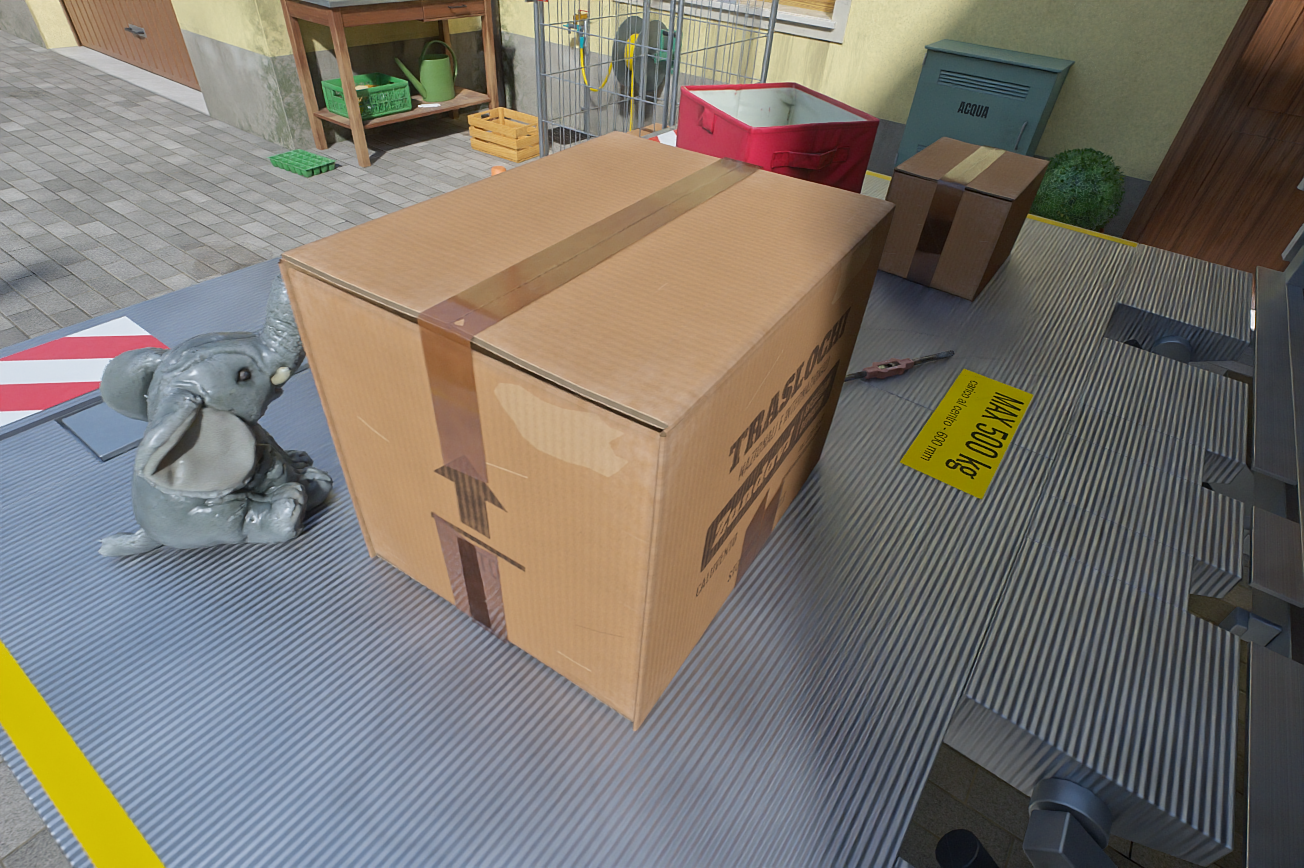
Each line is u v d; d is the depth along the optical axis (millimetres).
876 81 3571
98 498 765
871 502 844
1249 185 3083
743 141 1117
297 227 3316
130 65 5418
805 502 836
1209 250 3283
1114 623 724
